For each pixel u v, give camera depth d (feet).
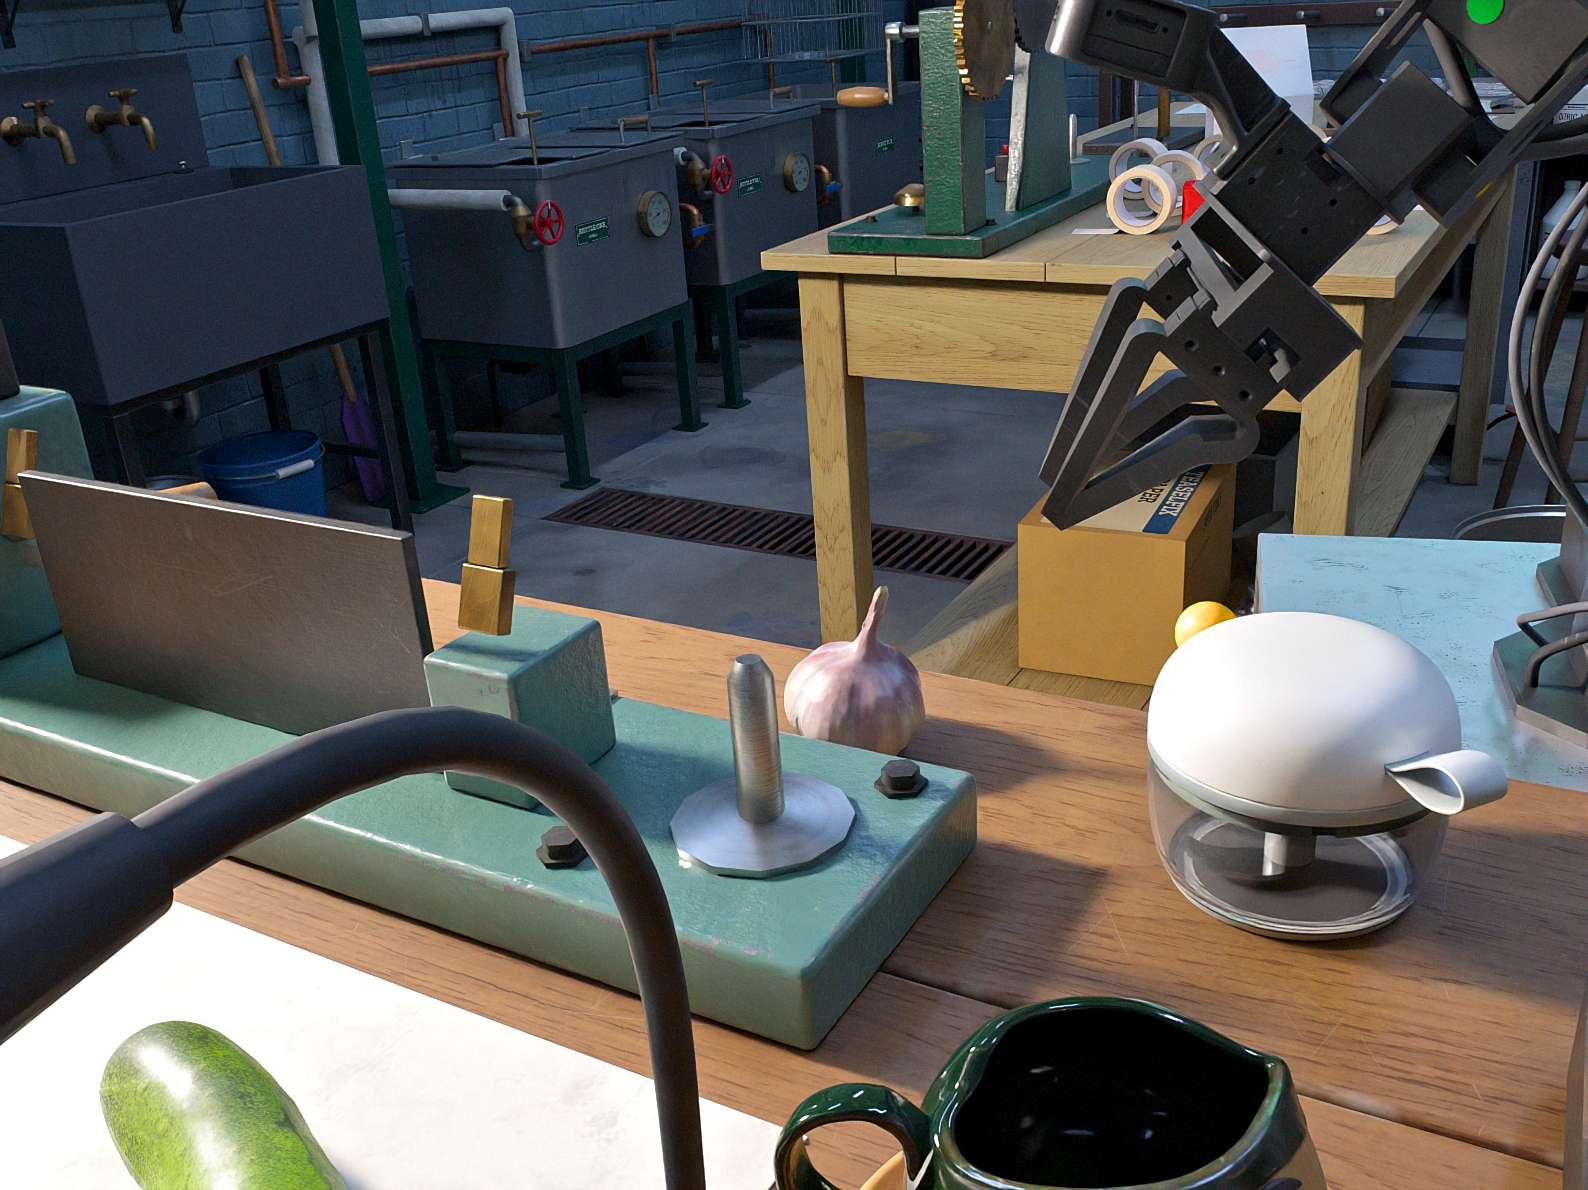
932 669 7.210
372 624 1.648
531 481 12.476
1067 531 6.769
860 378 6.660
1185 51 1.445
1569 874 1.532
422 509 11.893
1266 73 8.011
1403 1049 1.310
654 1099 1.315
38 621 2.111
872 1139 1.256
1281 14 16.380
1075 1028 1.066
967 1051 0.974
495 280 11.811
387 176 11.904
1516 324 2.350
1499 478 10.994
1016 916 1.534
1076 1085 1.108
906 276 6.211
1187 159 6.402
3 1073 1.401
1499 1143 1.205
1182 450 1.546
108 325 8.703
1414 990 1.382
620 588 10.152
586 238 11.755
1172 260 1.716
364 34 11.991
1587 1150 1.002
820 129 15.260
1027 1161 1.108
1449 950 1.433
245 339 9.589
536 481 12.467
